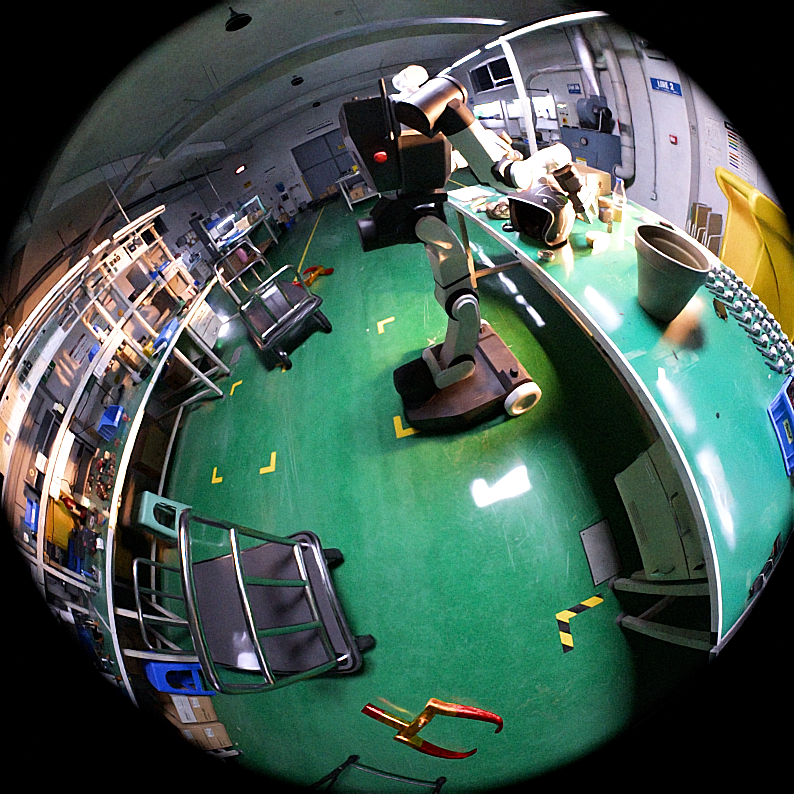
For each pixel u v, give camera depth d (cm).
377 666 72.5
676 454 31.8
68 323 183.5
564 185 57.8
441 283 94.1
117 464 95.0
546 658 55.1
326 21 79.4
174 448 210.9
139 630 69.4
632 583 49.3
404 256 273.5
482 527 105.1
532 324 164.8
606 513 86.5
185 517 40.7
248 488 154.8
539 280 164.7
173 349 171.2
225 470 170.6
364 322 219.8
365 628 87.3
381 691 62.0
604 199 91.5
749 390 24.1
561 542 88.0
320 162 676.5
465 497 116.3
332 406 175.3
